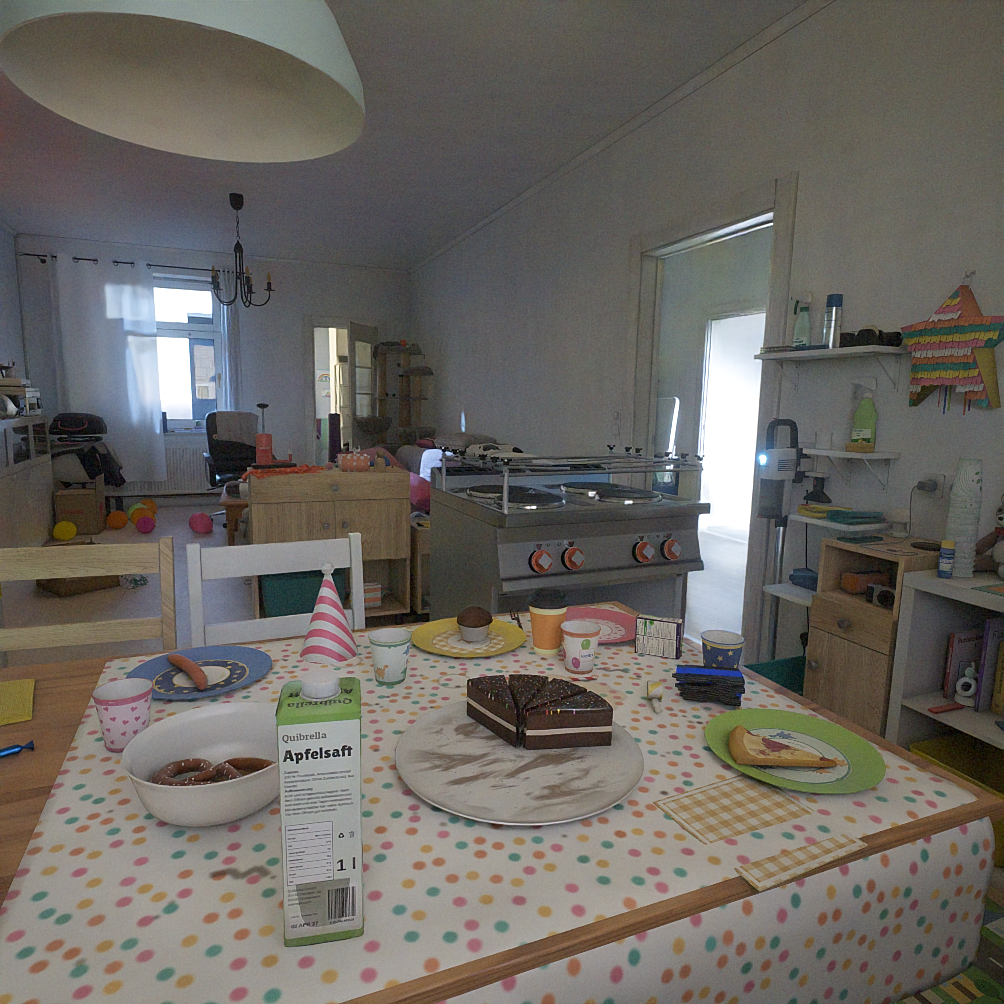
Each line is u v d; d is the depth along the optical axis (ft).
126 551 5.365
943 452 7.287
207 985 1.794
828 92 8.447
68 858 2.284
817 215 8.677
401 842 2.401
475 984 1.863
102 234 21.762
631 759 2.918
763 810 2.622
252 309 24.890
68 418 20.420
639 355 12.508
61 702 3.441
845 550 7.452
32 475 17.200
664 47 9.726
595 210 13.694
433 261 23.951
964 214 6.981
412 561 12.015
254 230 20.844
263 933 1.980
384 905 2.099
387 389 27.248
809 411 8.924
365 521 11.258
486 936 1.969
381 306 26.664
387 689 3.670
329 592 4.073
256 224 20.117
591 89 11.068
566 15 8.974
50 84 2.606
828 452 7.918
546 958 1.946
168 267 23.654
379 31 9.455
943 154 7.156
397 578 12.387
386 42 9.742
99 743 3.041
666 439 23.312
